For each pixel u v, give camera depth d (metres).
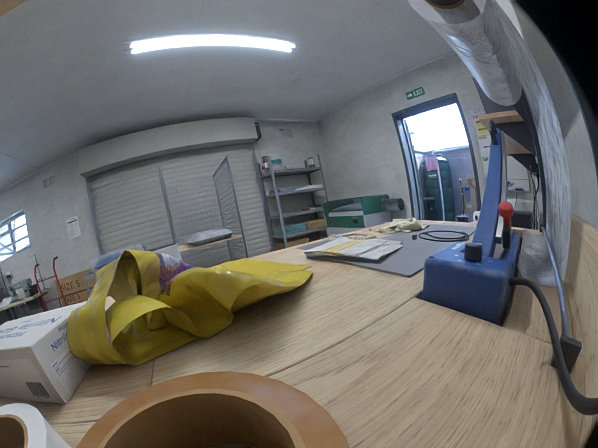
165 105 1.991
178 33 0.895
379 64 1.406
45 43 0.377
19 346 0.109
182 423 0.088
